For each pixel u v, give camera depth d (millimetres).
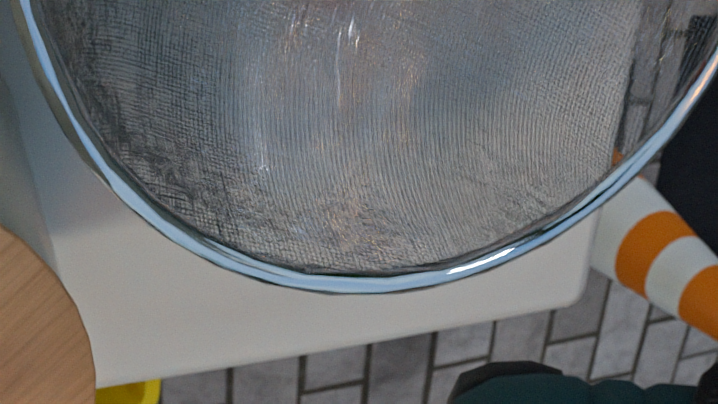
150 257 384
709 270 1044
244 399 1408
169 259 388
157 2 340
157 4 340
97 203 365
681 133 1504
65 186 357
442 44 392
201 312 405
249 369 1387
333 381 1458
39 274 209
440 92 402
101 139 255
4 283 206
